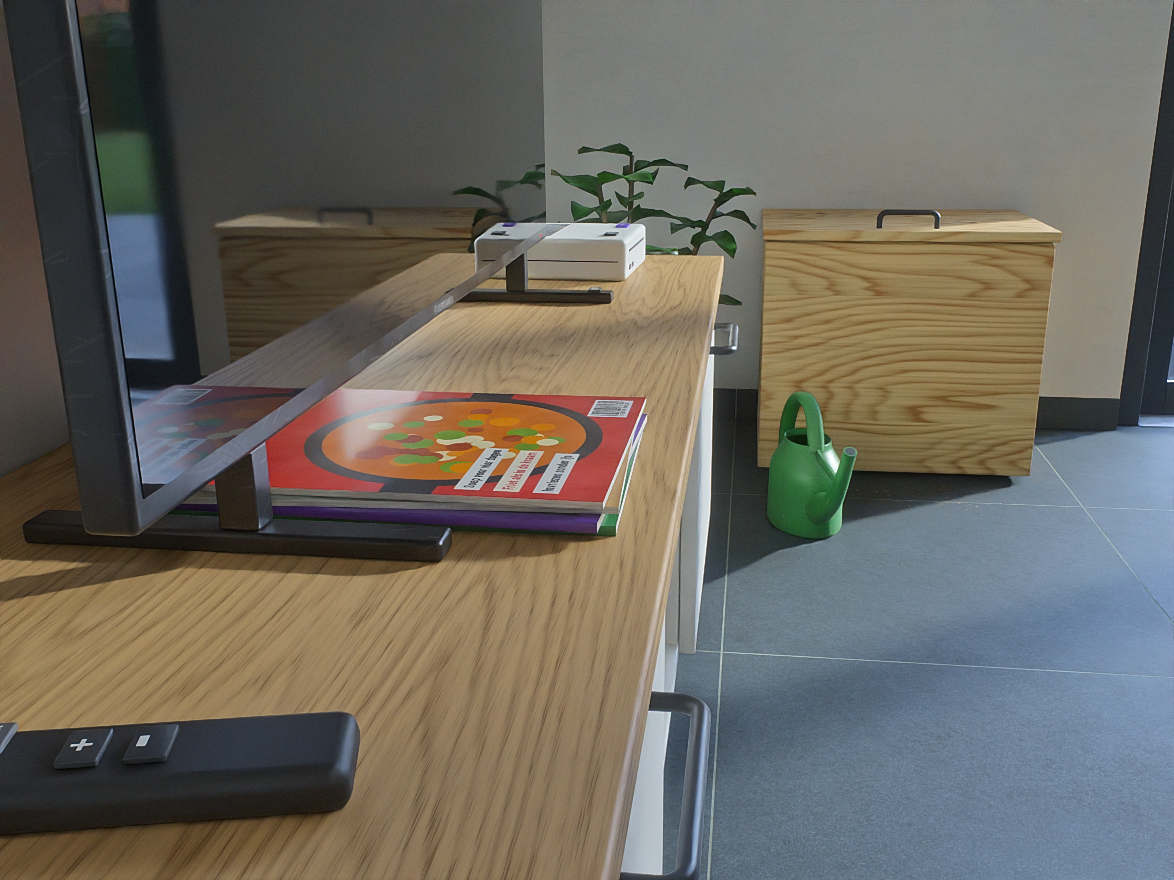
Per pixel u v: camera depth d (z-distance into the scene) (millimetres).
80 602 538
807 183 2365
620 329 1126
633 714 438
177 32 483
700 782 500
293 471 652
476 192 1017
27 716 440
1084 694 1380
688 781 501
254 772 373
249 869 353
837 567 1749
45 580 562
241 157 548
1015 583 1687
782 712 1347
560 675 467
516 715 437
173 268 486
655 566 571
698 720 547
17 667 478
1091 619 1572
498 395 807
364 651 488
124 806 366
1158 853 1095
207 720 403
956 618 1579
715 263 1534
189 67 495
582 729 427
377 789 392
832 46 2279
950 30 2241
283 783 371
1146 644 1501
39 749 385
